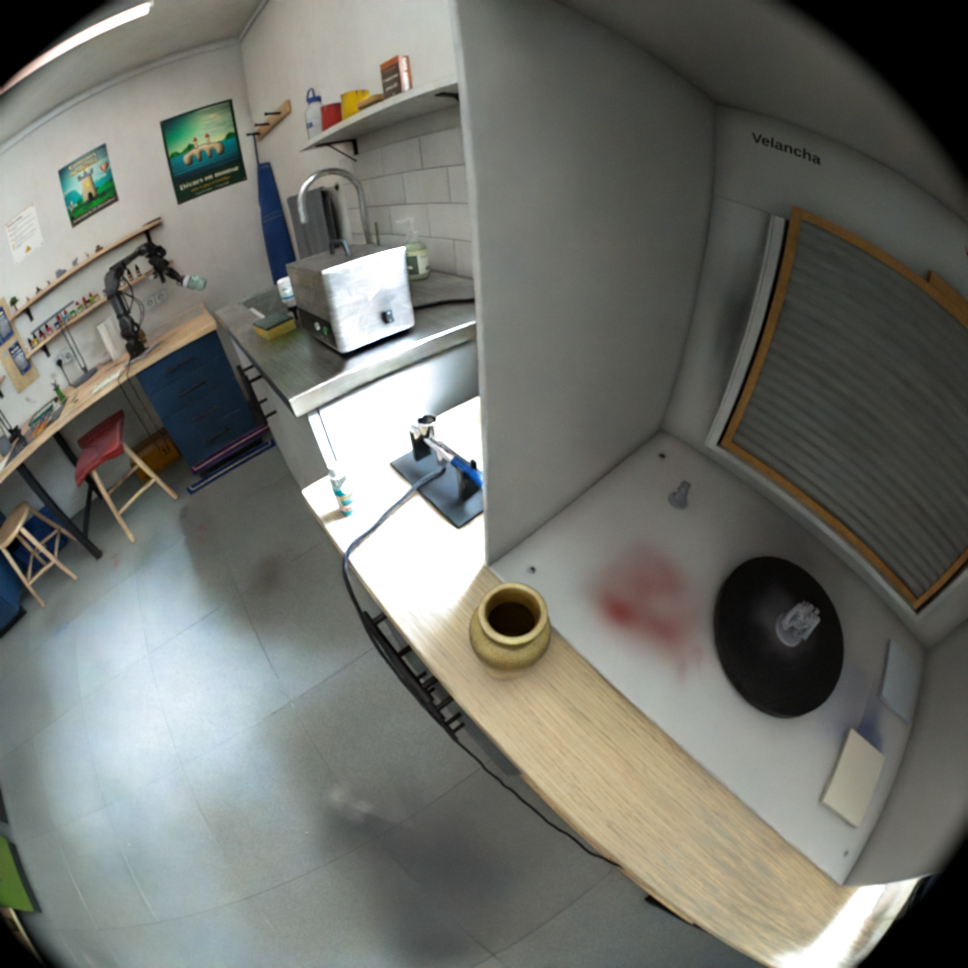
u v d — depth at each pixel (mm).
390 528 446
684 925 432
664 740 260
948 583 163
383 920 579
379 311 568
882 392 201
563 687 309
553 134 138
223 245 1579
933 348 118
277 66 695
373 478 504
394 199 856
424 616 369
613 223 209
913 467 191
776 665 259
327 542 1453
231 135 1130
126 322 1107
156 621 1238
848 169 98
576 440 359
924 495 184
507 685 316
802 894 96
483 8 62
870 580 291
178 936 391
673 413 490
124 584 1367
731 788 209
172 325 1490
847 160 91
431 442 465
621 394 367
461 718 728
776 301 266
